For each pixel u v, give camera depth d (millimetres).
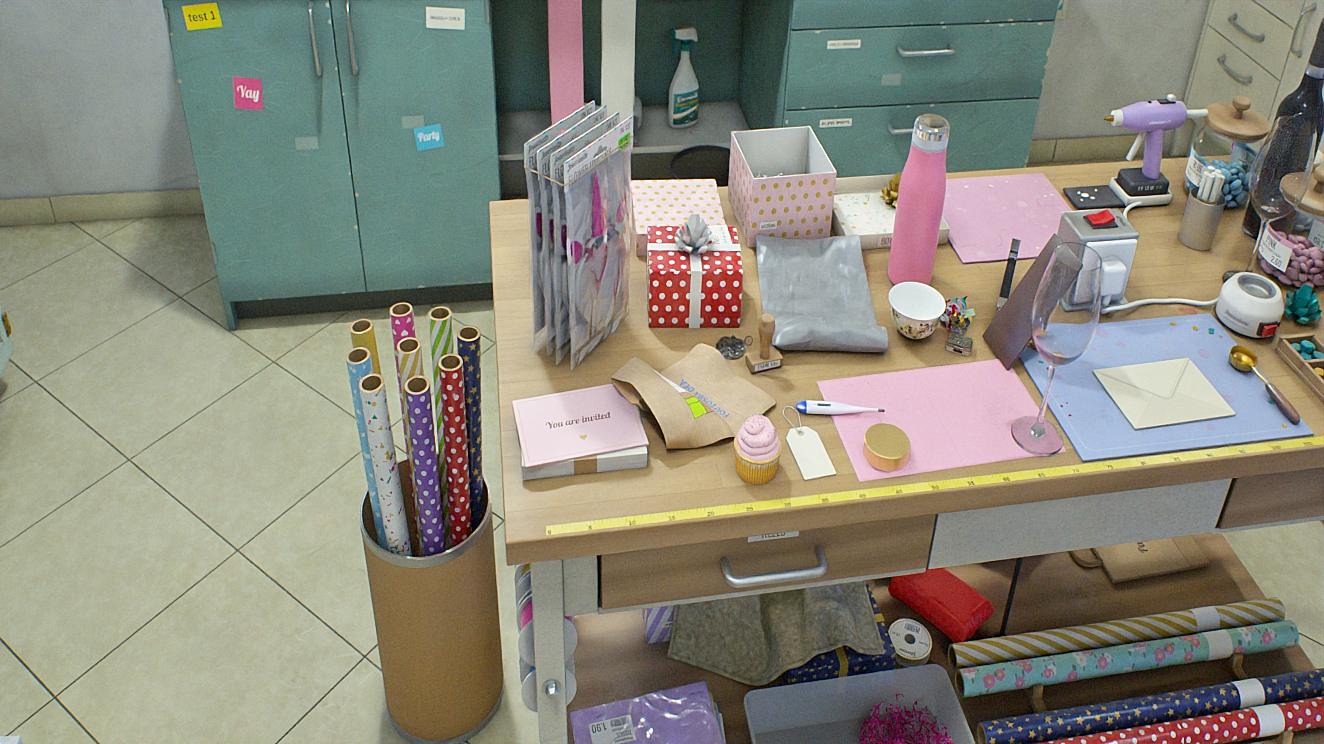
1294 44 3512
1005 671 1944
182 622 2359
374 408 1780
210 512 2600
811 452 1396
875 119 3168
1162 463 1414
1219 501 1520
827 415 1455
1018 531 1471
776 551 1397
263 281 3044
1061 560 2225
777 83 3160
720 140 3467
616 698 1933
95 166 3438
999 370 1544
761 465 1332
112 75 3317
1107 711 1890
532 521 1289
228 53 2732
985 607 2061
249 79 2772
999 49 3136
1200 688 1938
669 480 1350
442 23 2797
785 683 1939
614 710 1848
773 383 1500
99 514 2579
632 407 1412
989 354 1571
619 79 3005
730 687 1961
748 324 1599
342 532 2572
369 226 3026
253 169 2886
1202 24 3955
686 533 1309
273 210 2951
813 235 1769
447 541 2140
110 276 3290
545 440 1358
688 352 1543
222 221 2938
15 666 2257
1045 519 1470
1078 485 1398
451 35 2817
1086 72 3958
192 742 2146
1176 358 1577
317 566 2492
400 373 1870
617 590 1376
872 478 1369
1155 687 2003
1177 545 2254
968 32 3092
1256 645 2029
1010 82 3194
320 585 2452
